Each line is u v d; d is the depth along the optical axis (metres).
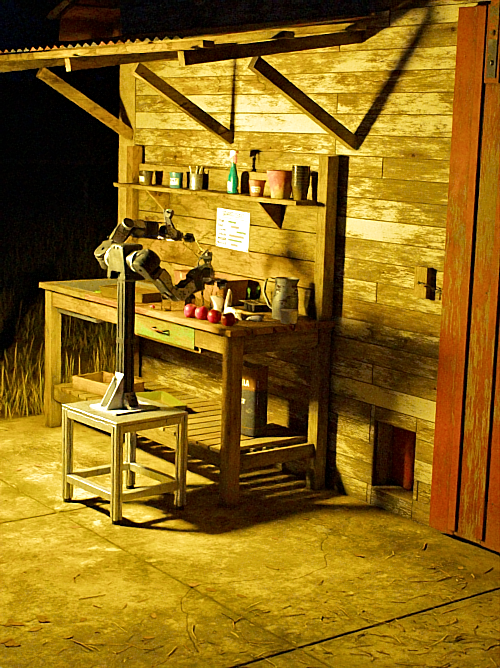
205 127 6.398
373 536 5.351
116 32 7.608
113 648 4.118
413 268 5.461
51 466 6.296
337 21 5.383
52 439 6.839
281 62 6.111
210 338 5.708
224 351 5.606
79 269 15.352
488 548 5.136
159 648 4.130
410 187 5.438
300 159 6.048
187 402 6.710
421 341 5.456
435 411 5.418
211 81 6.612
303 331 5.832
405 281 5.509
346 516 5.619
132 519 5.483
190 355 6.985
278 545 5.196
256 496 5.886
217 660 4.050
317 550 5.149
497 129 4.922
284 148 6.144
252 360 6.502
